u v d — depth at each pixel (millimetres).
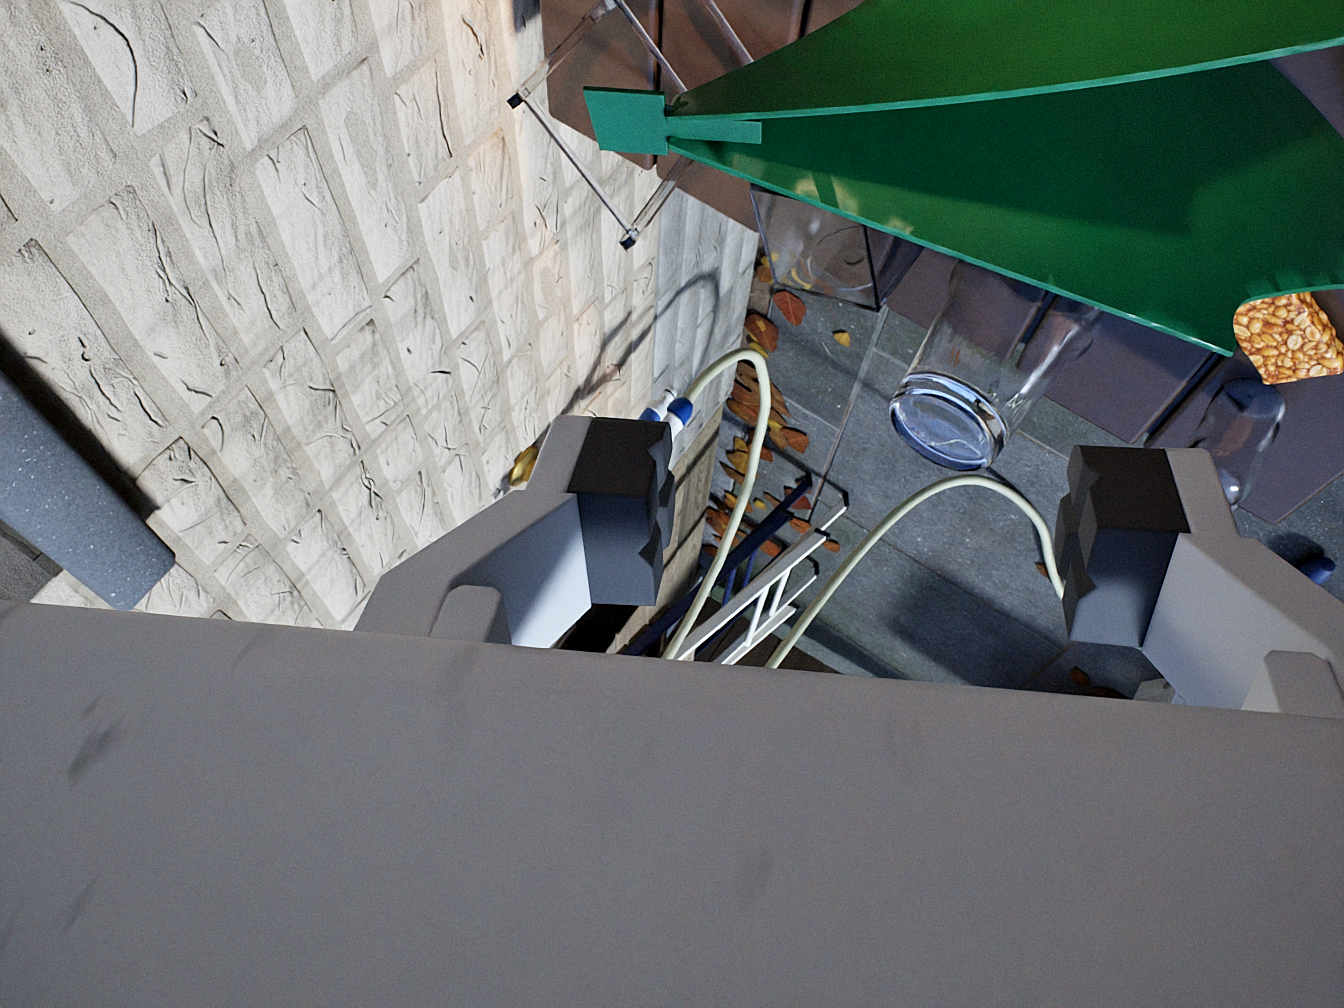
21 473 621
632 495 125
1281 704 96
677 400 1512
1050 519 1931
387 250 892
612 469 129
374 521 1139
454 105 868
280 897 78
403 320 969
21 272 599
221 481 869
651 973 72
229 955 75
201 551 892
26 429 606
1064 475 1812
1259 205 406
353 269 862
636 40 727
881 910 75
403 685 92
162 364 734
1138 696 2134
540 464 130
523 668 94
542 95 969
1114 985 70
